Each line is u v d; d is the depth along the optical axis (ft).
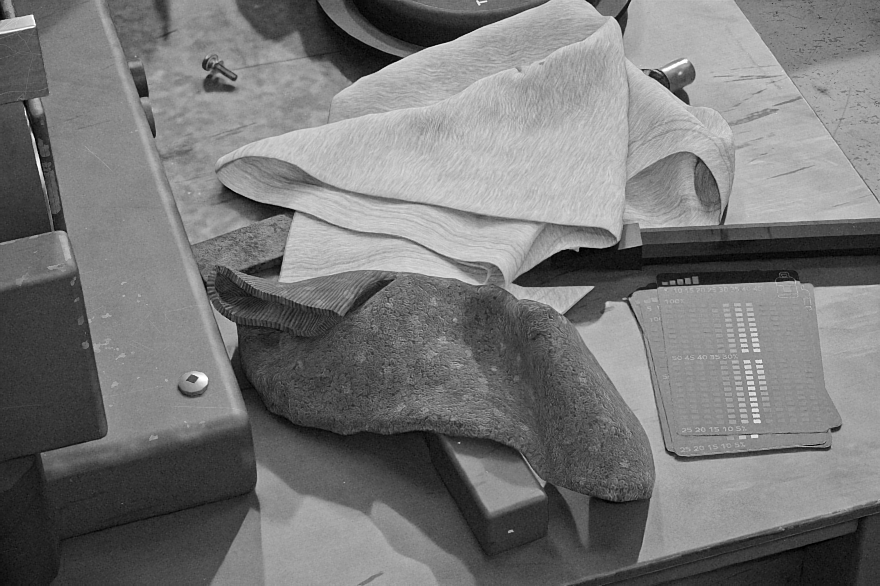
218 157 3.750
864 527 3.333
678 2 4.055
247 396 3.321
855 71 8.729
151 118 3.660
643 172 3.652
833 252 3.503
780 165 3.697
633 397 3.299
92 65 3.681
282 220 3.593
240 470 3.114
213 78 3.917
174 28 4.033
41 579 2.773
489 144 3.648
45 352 2.587
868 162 8.305
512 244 3.438
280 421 3.280
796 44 8.872
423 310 3.231
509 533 3.052
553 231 3.497
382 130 3.678
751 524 3.107
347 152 3.650
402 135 3.677
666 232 3.492
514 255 3.420
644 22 4.011
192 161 3.744
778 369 3.326
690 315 3.419
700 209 3.577
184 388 3.096
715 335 3.384
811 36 8.910
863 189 3.645
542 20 3.778
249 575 3.060
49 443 2.688
